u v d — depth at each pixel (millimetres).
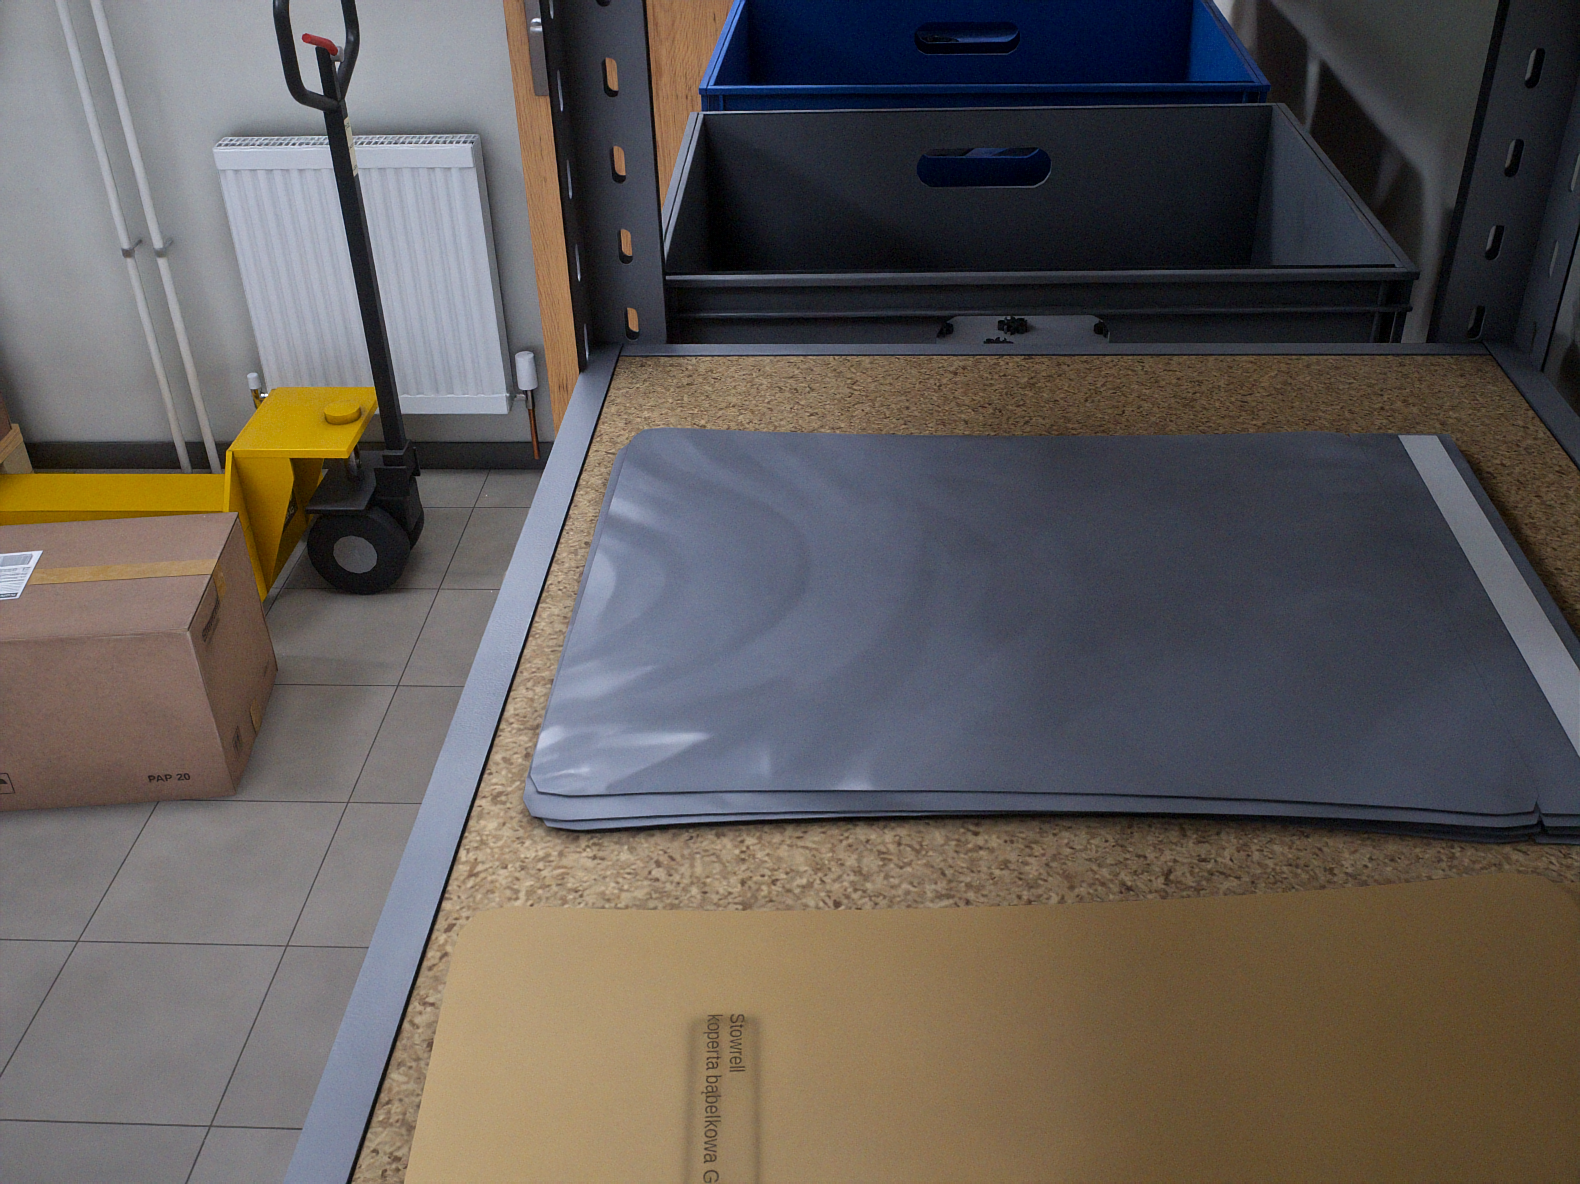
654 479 646
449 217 3187
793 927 401
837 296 798
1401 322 794
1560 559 589
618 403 719
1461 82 980
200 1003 2284
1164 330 803
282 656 3014
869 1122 347
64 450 3647
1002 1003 375
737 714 512
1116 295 793
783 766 490
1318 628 544
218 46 3115
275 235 3227
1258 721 502
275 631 3086
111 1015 2269
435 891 454
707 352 764
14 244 3373
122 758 2610
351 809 2635
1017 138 1025
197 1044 2220
